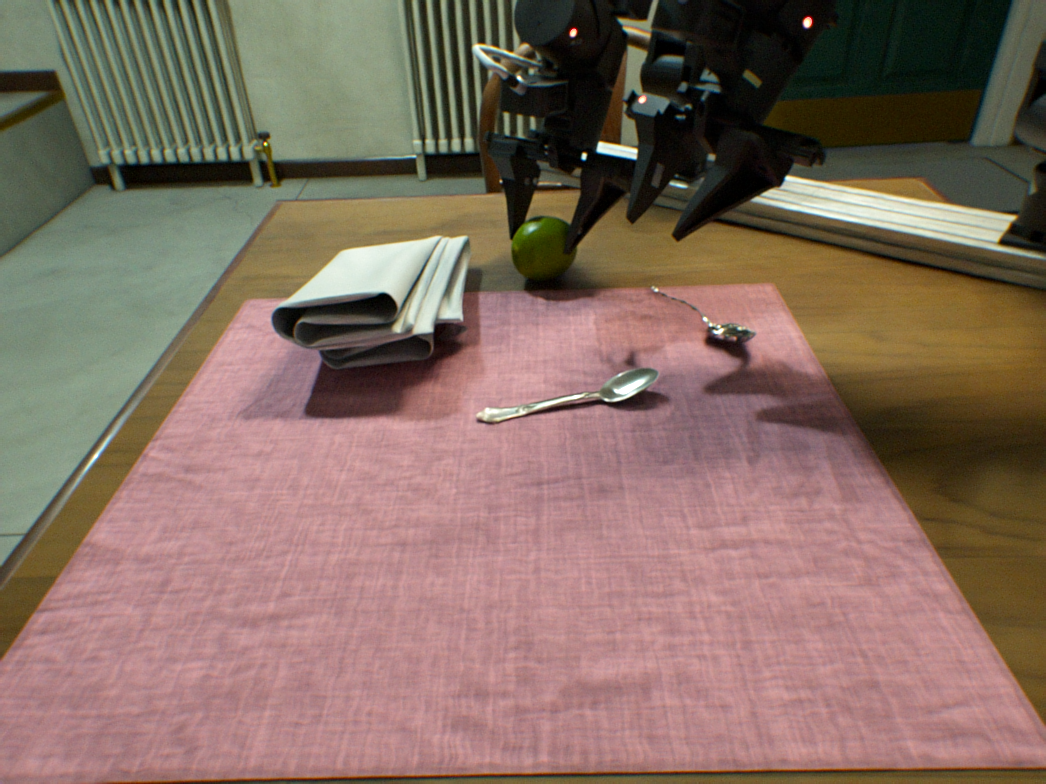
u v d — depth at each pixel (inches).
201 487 21.20
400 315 24.82
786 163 22.21
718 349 25.98
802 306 28.24
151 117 124.00
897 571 17.83
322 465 21.76
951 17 122.63
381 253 29.95
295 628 17.15
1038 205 27.98
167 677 16.27
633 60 123.59
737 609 17.10
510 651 16.42
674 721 14.98
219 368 26.22
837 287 29.33
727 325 26.66
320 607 17.60
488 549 18.85
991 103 128.06
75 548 19.55
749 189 22.90
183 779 14.46
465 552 18.80
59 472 69.81
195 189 130.10
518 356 26.12
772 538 18.80
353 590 17.97
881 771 14.11
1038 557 18.10
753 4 21.92
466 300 29.60
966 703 15.11
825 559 18.20
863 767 14.14
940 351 25.40
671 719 15.01
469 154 131.13
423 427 23.03
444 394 24.42
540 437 22.41
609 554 18.57
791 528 19.05
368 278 25.80
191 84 119.75
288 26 120.57
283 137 129.75
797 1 21.74
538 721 15.08
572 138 27.99
